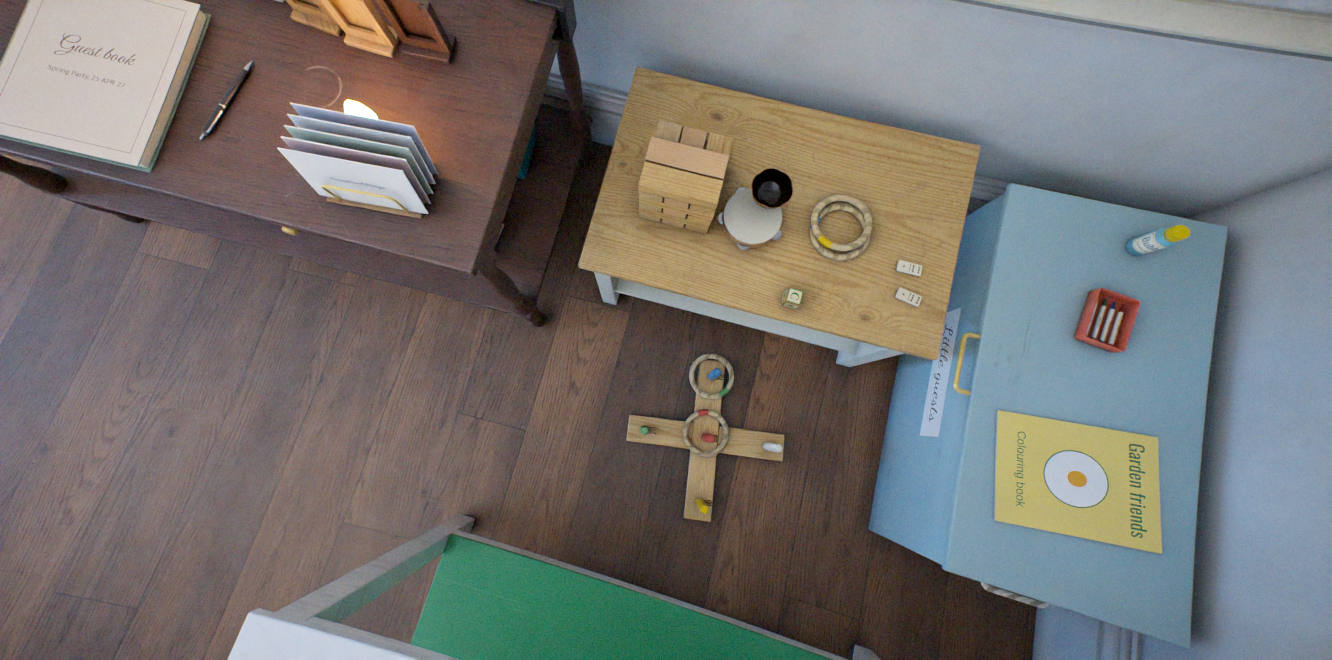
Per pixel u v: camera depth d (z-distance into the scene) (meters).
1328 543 1.067
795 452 1.645
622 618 1.354
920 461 1.419
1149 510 1.216
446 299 1.719
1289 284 1.228
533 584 1.365
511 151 0.948
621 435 1.651
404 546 1.209
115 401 1.668
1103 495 1.220
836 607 1.577
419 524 1.610
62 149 0.939
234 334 1.700
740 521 1.612
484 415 1.660
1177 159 1.289
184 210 1.533
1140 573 1.201
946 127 1.351
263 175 0.937
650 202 1.178
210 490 1.627
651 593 1.391
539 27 0.984
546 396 1.670
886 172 1.302
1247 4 0.930
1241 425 1.237
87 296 1.718
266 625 0.774
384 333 1.701
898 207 1.288
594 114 1.643
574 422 1.657
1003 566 1.200
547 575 1.369
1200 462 1.238
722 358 1.659
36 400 1.669
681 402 1.668
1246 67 1.038
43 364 1.685
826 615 1.574
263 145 0.946
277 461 1.639
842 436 1.653
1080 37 1.042
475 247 0.918
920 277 1.261
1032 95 1.195
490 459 1.639
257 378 1.678
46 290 1.720
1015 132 1.314
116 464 1.639
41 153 0.940
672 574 1.589
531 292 1.498
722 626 1.351
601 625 1.351
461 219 0.926
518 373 1.681
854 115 1.388
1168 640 1.182
